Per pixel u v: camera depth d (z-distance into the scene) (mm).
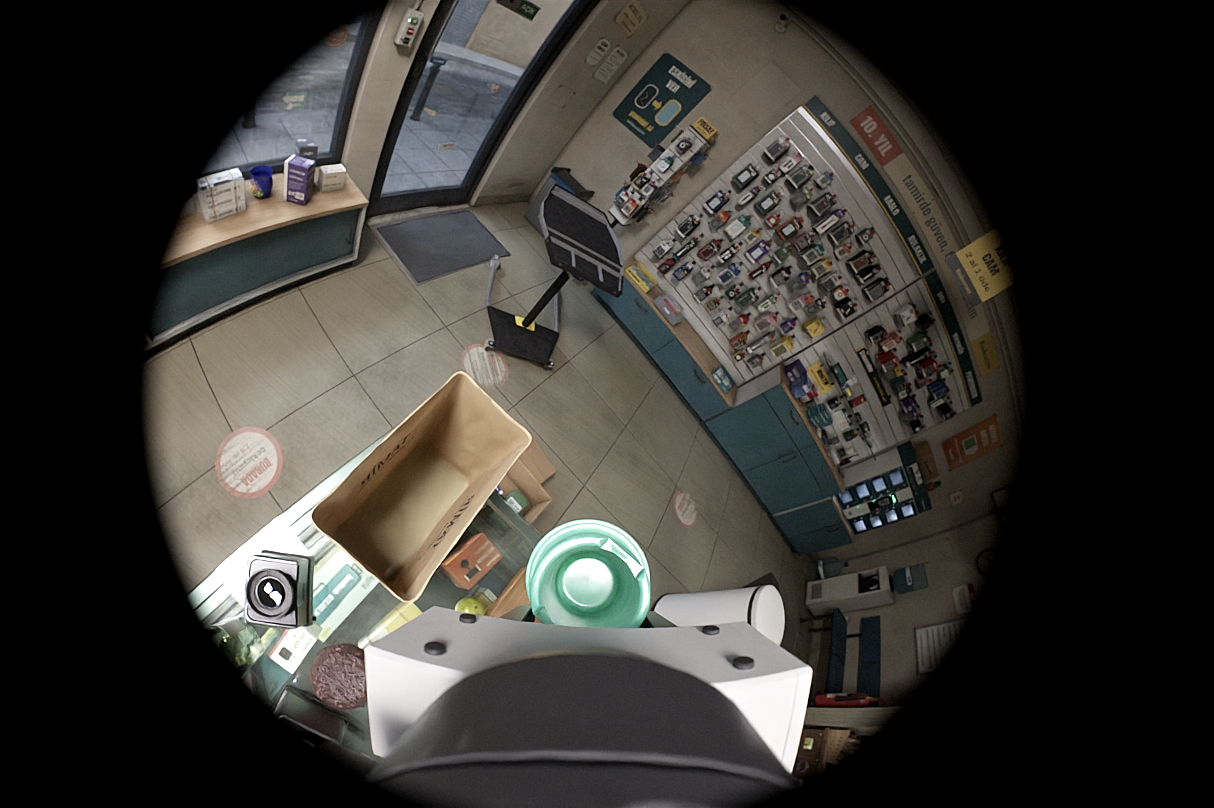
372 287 1525
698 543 2188
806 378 2216
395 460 398
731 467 2936
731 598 1375
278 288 1145
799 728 50
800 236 1884
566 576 203
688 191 2206
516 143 1987
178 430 691
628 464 2117
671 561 1956
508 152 2027
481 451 421
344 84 839
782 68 1363
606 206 2584
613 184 2448
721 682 59
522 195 2718
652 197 2086
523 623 98
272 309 1119
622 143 2215
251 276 939
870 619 2190
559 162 2537
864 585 2452
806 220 1870
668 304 2461
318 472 1037
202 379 814
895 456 2172
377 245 1645
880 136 1281
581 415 2060
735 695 56
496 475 342
